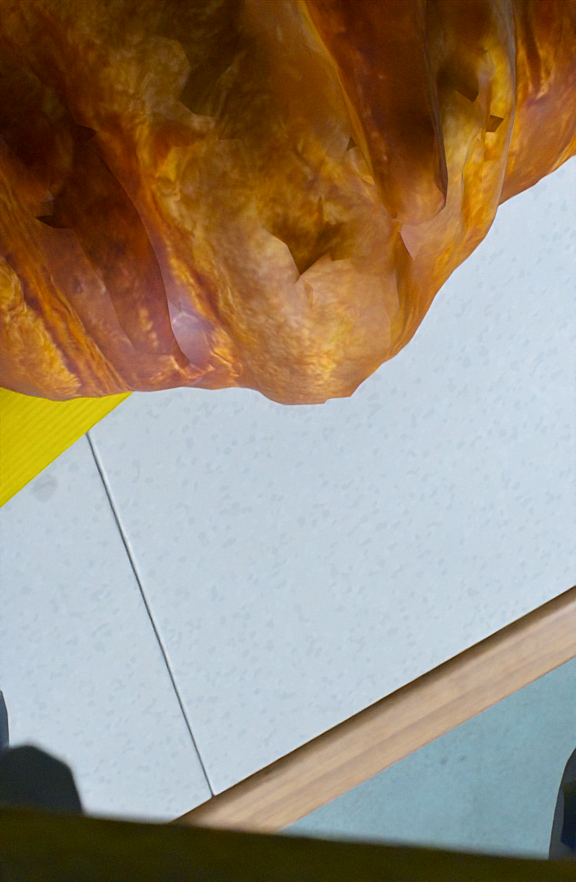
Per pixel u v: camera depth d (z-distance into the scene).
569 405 0.354
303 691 0.367
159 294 0.239
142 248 0.235
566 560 0.379
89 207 0.232
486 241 0.323
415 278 0.244
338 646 0.364
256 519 0.337
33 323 0.239
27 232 0.233
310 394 0.254
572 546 0.377
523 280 0.332
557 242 0.330
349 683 0.372
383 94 0.221
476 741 2.009
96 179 0.232
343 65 0.221
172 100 0.228
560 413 0.355
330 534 0.347
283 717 0.369
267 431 0.326
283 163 0.230
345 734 0.379
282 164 0.230
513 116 0.242
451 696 0.386
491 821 2.100
